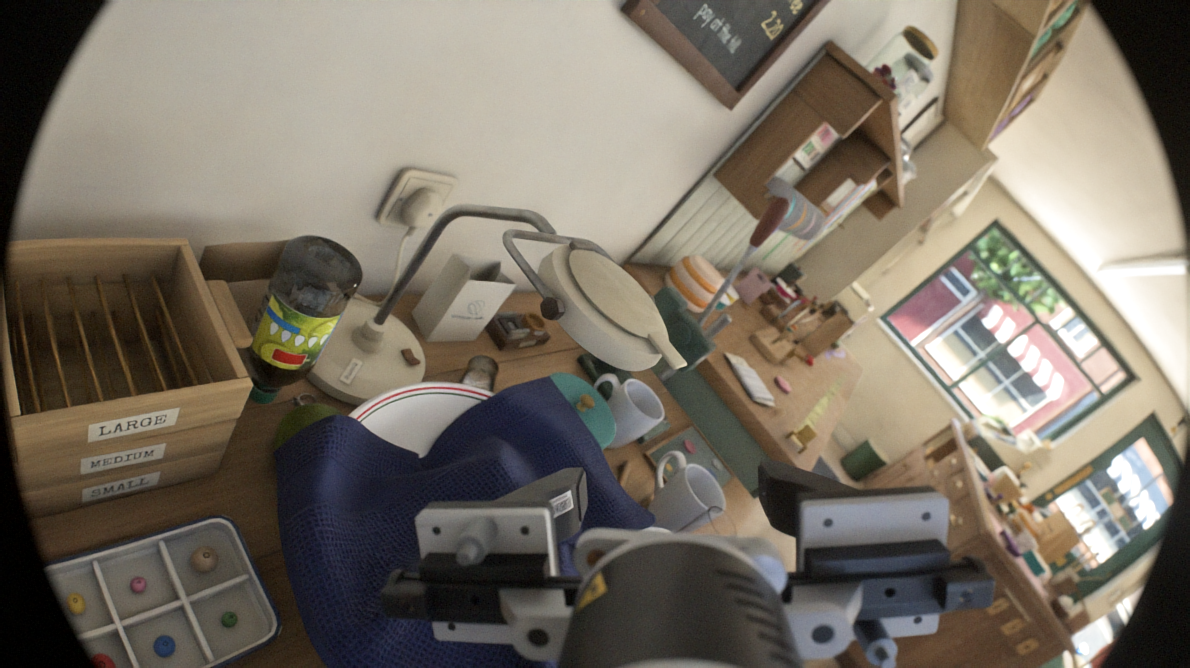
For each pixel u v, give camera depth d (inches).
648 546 4.87
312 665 15.18
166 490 15.62
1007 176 131.35
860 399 171.69
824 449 162.28
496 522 6.23
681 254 55.80
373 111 20.01
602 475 25.59
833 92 38.42
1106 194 85.59
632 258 48.51
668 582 4.21
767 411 45.50
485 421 24.31
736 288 68.68
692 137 37.75
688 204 46.05
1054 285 142.47
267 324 17.03
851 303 108.46
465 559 5.57
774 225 33.25
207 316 15.41
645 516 24.62
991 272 151.90
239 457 18.10
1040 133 92.66
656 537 5.00
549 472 24.45
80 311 15.11
